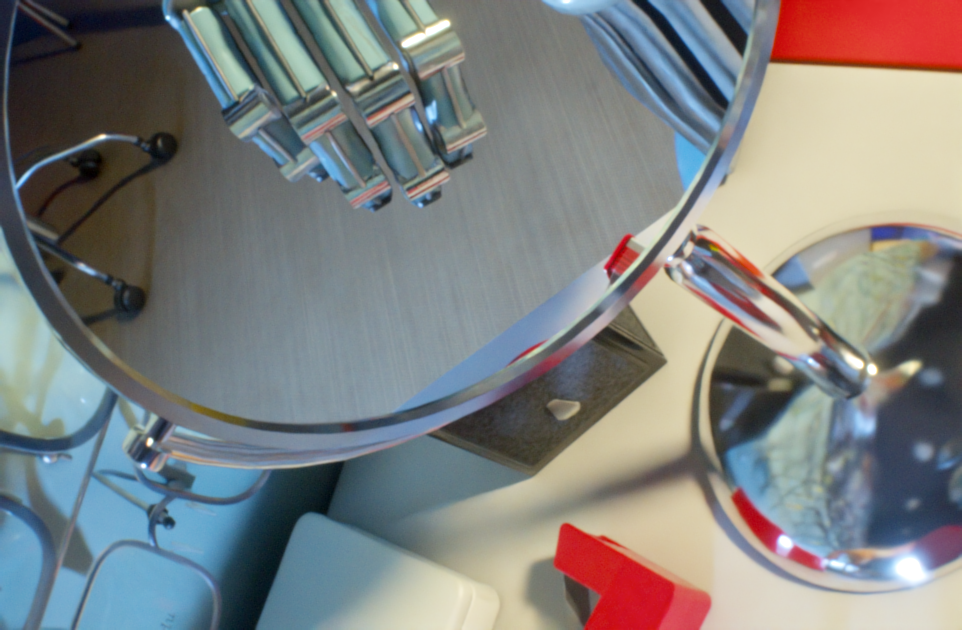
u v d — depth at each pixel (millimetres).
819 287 462
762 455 457
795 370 453
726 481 474
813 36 528
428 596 518
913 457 421
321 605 550
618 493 516
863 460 430
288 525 598
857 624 440
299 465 309
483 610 521
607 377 506
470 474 564
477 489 559
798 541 448
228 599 577
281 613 563
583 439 535
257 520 583
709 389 491
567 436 525
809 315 396
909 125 488
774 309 378
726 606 473
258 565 588
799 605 456
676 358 520
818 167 508
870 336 439
